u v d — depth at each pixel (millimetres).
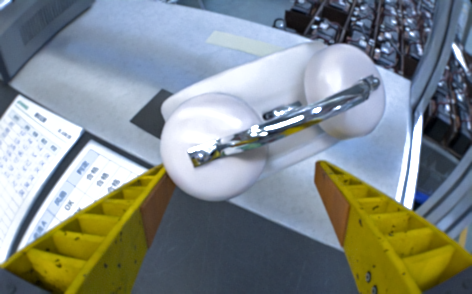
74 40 531
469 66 946
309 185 350
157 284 286
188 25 535
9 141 381
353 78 120
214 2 1991
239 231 320
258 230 320
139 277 290
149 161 370
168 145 120
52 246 74
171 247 309
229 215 330
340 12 1039
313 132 145
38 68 489
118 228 82
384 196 98
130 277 84
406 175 399
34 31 480
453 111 757
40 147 374
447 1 255
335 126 125
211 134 114
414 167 394
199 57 479
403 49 1003
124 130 397
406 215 83
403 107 423
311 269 295
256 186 350
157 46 499
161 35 518
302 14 1000
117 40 517
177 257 303
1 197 325
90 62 484
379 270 67
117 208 100
